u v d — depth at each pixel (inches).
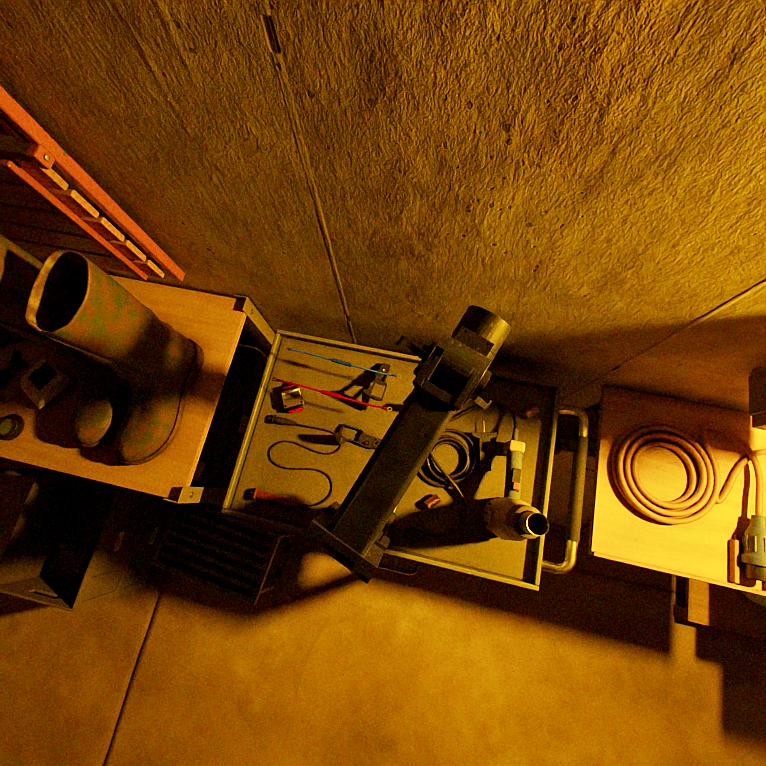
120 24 15.35
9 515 69.76
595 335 30.33
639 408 38.38
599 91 13.86
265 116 17.92
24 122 19.80
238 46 15.16
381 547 18.69
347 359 38.59
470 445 35.87
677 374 33.59
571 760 56.86
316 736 59.05
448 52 13.74
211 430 45.11
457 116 15.90
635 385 37.80
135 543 58.88
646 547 35.14
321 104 16.73
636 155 15.81
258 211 24.79
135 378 29.83
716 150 14.92
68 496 59.71
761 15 11.08
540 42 12.86
